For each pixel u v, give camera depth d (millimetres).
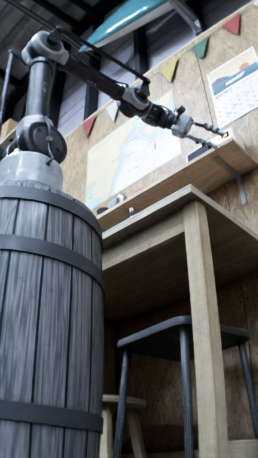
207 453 734
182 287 1498
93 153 2560
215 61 2021
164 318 1636
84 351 700
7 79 1171
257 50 1811
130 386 1621
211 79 1986
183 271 1387
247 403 1225
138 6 2432
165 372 1523
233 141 1450
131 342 1143
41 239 740
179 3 2237
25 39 4089
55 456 569
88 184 2457
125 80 2866
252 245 1242
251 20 1927
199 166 1572
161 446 1389
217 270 1384
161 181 1653
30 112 1051
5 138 2995
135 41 2822
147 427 1472
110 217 1871
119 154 2332
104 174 2367
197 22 2308
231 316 1411
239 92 1796
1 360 603
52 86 3658
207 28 2375
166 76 2274
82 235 815
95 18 3701
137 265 1348
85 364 692
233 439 1201
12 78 4427
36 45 1165
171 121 1467
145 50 2809
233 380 1300
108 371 1674
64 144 1014
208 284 927
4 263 691
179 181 1652
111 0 3631
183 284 1476
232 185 1636
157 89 2318
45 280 702
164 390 1491
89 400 677
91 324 749
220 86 1913
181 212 1074
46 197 791
